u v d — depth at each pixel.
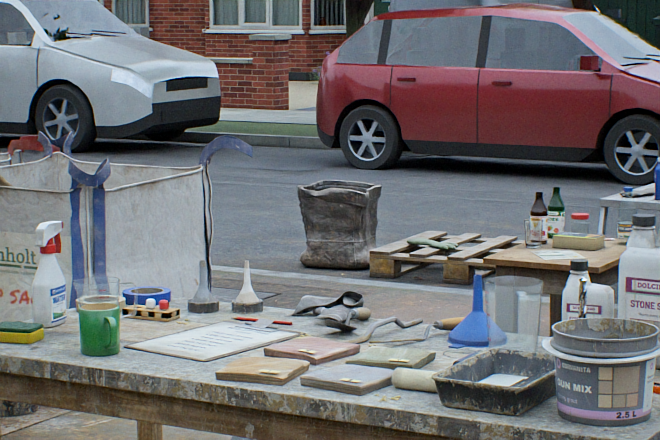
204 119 16.332
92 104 15.504
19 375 3.306
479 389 2.785
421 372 2.941
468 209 11.414
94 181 6.013
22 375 3.302
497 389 2.767
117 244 6.326
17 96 15.920
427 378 2.927
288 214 11.217
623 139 13.036
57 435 5.695
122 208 6.327
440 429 2.789
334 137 14.355
